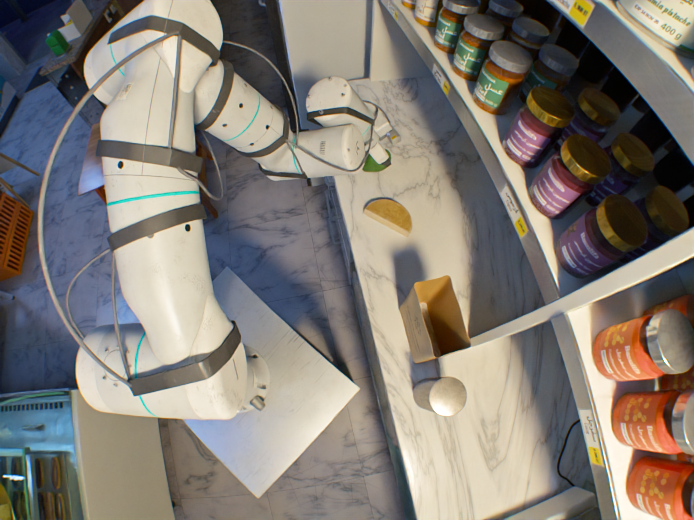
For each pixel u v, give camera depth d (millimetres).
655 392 273
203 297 315
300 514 1295
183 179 286
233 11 2988
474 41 470
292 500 1323
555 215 413
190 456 1392
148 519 1010
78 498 753
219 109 408
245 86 435
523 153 435
